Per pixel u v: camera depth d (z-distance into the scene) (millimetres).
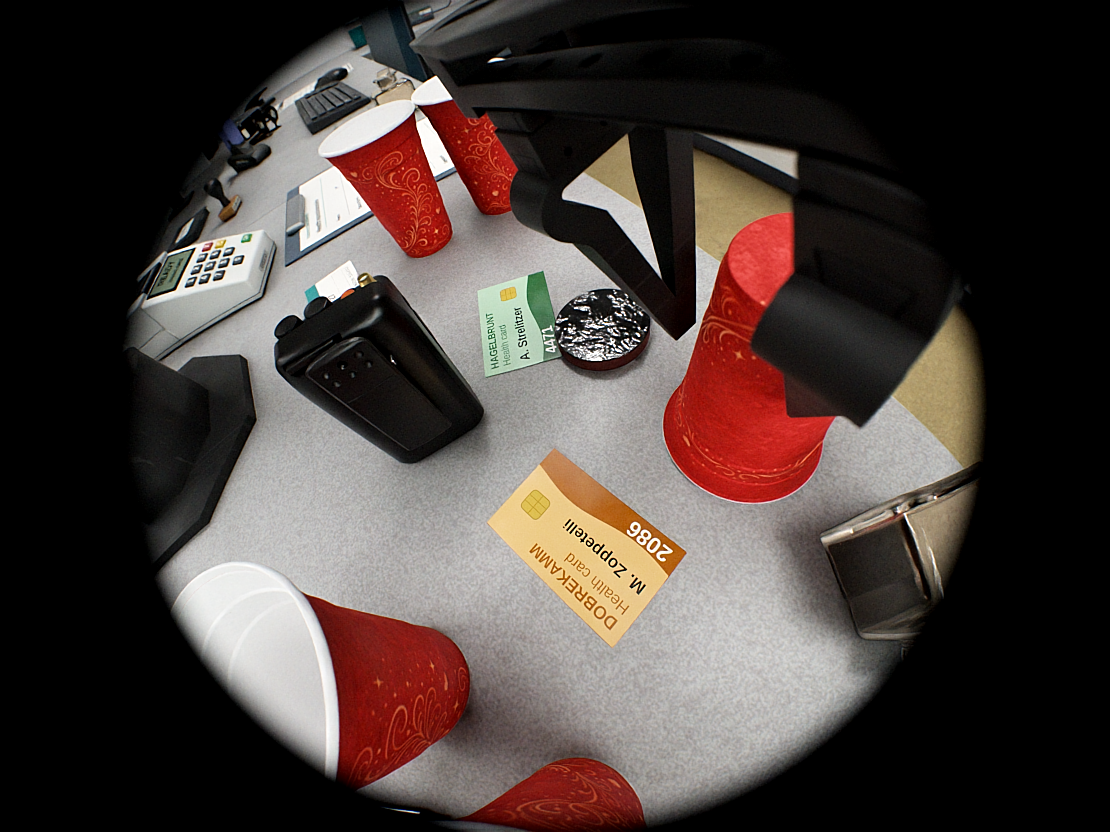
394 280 326
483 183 309
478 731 151
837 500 165
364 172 253
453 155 291
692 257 122
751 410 126
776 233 108
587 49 58
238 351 334
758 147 1284
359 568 201
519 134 82
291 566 210
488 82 76
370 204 284
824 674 133
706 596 159
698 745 132
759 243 108
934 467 159
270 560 215
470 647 170
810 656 138
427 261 328
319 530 218
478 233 332
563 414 221
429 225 309
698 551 169
